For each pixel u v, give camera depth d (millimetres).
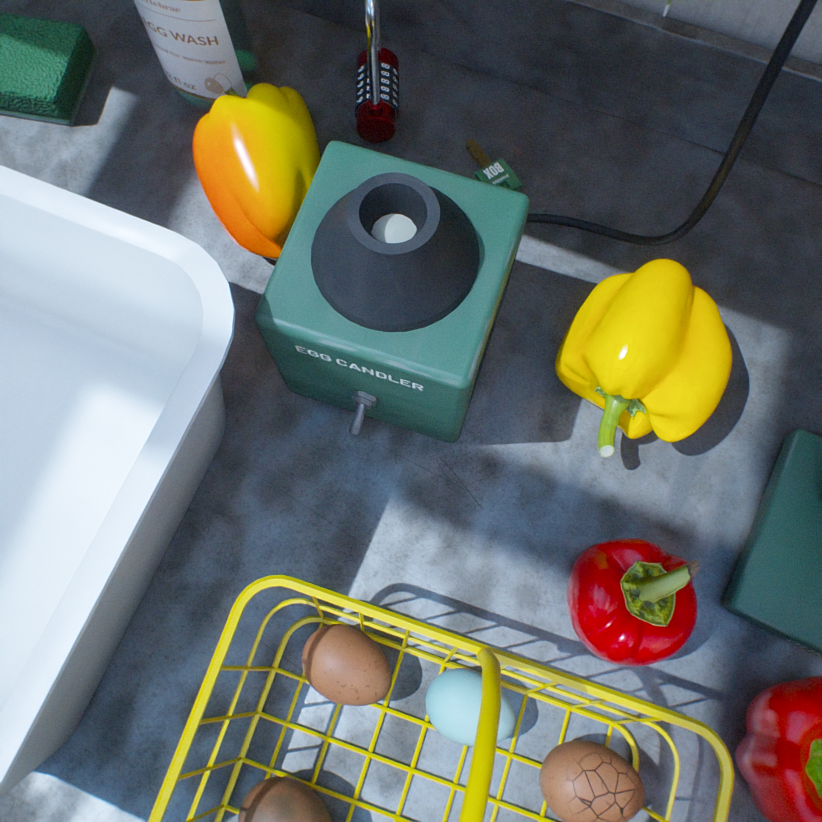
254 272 533
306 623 458
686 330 444
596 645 408
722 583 466
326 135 568
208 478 489
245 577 469
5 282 495
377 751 439
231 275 533
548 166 558
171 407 346
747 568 448
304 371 441
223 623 461
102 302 456
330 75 584
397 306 373
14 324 518
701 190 551
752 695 446
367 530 478
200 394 348
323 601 464
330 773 435
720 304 523
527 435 496
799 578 445
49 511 479
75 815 430
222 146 481
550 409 501
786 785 363
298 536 477
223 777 435
